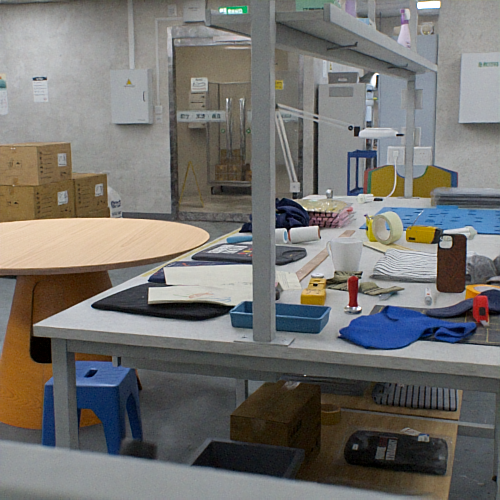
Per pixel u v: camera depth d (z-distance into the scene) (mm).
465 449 3220
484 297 1815
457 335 1672
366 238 2975
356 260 2308
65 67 9940
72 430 1886
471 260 2311
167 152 9695
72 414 1883
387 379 1619
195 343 1705
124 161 9890
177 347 1719
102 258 3178
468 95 5533
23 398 3482
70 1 9781
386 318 1825
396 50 2527
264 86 1581
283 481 450
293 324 1742
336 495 436
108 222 4177
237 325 1784
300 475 2508
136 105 9591
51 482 468
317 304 1957
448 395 3192
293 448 2332
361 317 1837
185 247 3411
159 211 9849
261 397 2574
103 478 467
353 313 1885
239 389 3207
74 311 1943
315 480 2514
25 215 6313
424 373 1593
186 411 3643
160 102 9622
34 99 10140
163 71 9549
